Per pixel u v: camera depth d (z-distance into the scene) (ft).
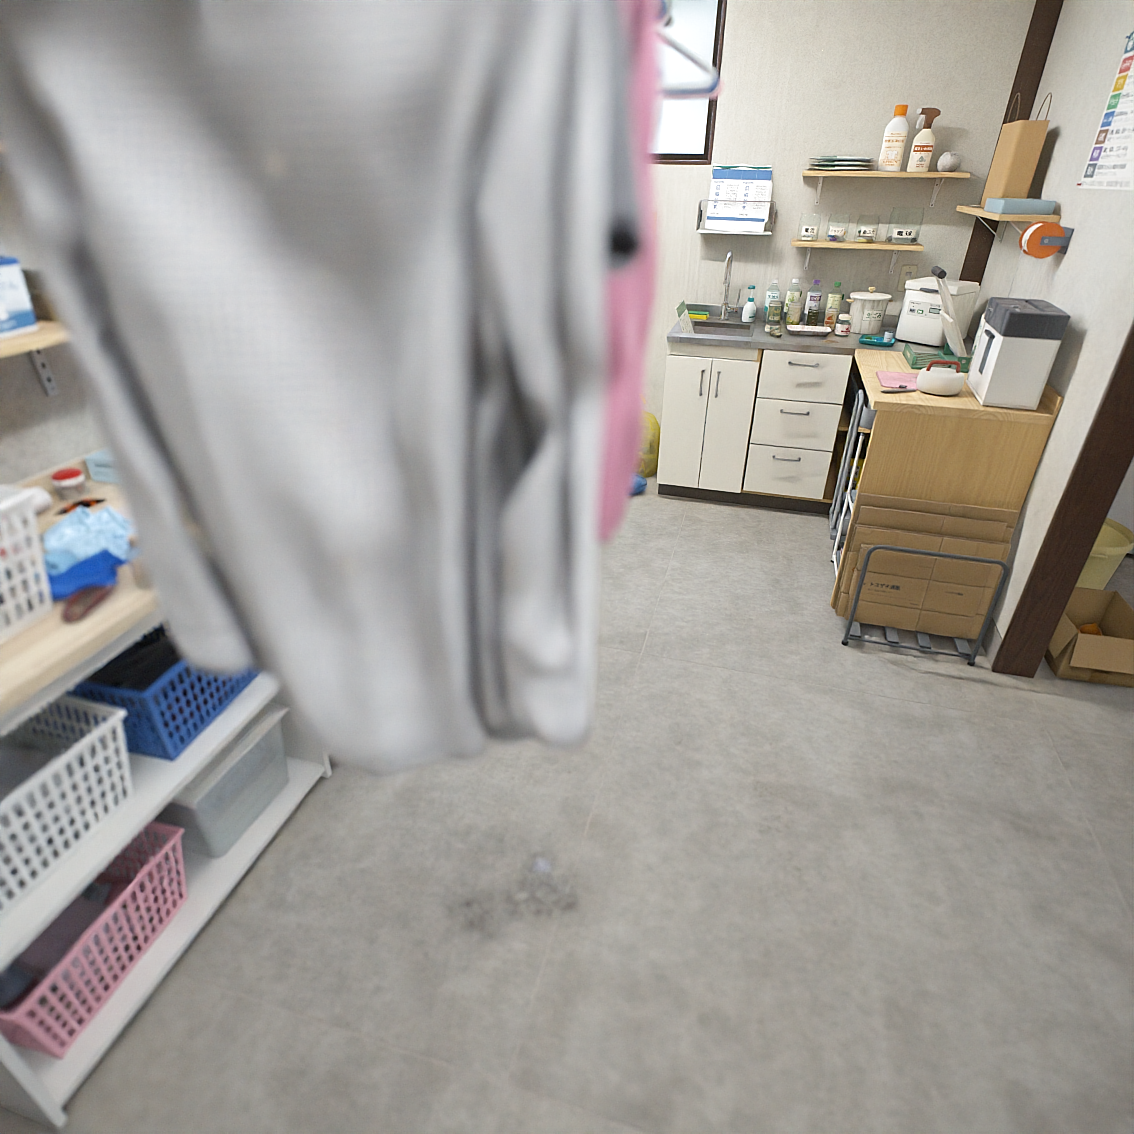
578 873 5.573
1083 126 7.669
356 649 2.170
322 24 1.323
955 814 6.126
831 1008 4.695
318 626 2.167
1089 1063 4.421
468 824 5.978
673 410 11.052
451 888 5.446
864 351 9.711
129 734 4.694
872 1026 4.598
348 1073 4.328
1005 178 8.632
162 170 1.614
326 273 1.716
